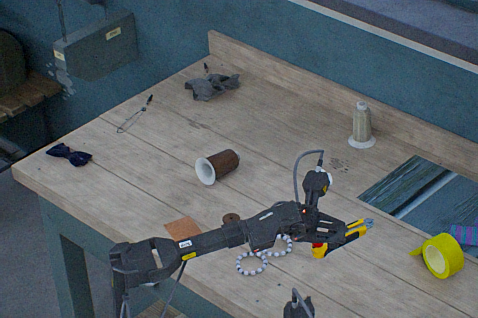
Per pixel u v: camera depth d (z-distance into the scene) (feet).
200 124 10.361
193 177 9.712
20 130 15.067
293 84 10.655
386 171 9.637
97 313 12.664
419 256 8.731
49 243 10.453
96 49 11.892
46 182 9.774
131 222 9.265
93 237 9.751
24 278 13.209
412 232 8.966
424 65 9.501
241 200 9.417
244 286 8.568
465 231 8.895
